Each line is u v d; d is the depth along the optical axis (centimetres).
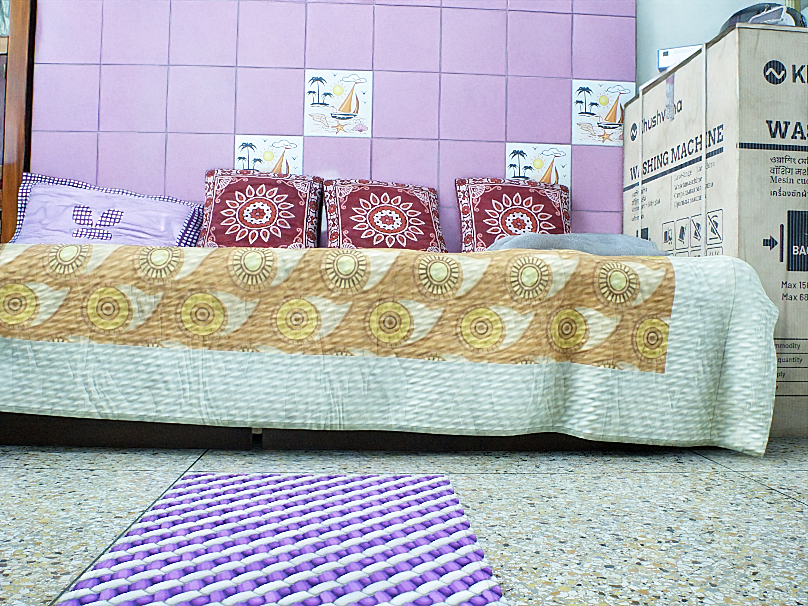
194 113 205.6
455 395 124.6
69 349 120.2
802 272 146.9
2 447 123.7
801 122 146.8
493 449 130.7
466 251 197.0
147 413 121.7
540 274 125.1
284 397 122.6
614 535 83.8
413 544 78.1
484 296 125.2
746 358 126.6
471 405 124.9
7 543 76.2
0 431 125.3
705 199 159.9
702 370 127.4
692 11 216.9
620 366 125.1
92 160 204.0
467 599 63.9
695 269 128.6
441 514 89.4
